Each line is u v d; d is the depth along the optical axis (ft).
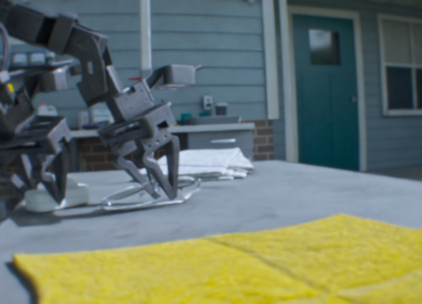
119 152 1.767
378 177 2.303
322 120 17.318
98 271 0.885
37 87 1.630
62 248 1.117
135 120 1.495
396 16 18.249
